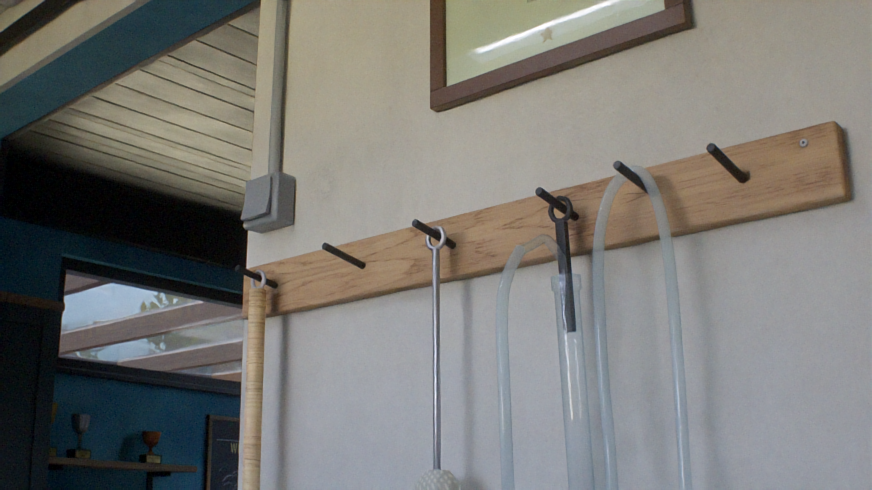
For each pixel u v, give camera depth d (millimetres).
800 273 853
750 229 893
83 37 1878
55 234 3815
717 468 866
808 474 811
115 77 2056
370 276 1174
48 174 3782
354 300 1207
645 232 942
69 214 3824
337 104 1311
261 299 1249
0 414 3044
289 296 1264
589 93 1043
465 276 1090
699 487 873
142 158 3665
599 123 1027
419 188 1179
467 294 1097
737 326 882
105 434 3823
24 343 3154
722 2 959
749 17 936
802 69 889
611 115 1019
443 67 1171
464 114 1156
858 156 839
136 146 3553
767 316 865
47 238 3785
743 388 866
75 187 3866
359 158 1260
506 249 1048
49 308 3236
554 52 1063
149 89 3070
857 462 787
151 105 3191
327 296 1216
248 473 1188
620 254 978
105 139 3475
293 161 1347
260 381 1223
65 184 3833
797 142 858
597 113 1031
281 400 1264
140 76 2977
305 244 1295
